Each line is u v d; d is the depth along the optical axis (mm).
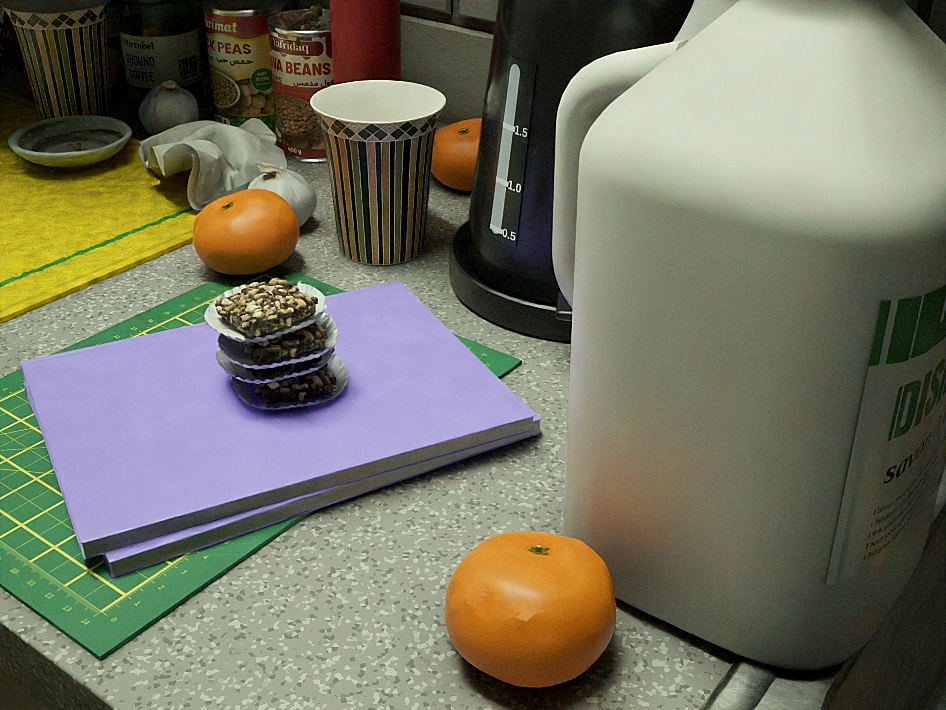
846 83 364
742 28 387
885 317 364
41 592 482
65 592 482
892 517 418
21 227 804
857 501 402
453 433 559
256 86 965
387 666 453
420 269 765
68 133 940
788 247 364
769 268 372
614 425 442
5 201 844
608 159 399
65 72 944
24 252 769
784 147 364
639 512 452
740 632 445
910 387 384
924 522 474
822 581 420
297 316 563
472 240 721
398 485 556
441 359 621
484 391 593
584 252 425
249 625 471
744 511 419
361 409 576
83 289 731
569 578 430
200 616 475
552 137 641
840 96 363
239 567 502
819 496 401
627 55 448
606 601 435
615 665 455
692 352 404
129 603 477
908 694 599
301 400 578
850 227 353
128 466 530
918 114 363
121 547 494
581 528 482
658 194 387
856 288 360
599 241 414
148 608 475
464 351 629
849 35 369
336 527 528
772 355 385
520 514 538
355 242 762
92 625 466
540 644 417
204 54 1211
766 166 365
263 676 447
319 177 907
